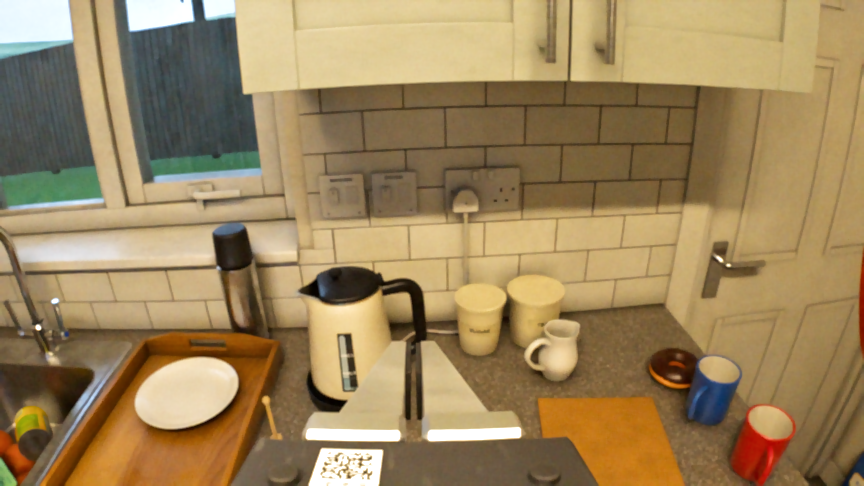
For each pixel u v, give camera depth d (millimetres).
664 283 1079
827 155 1018
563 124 923
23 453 752
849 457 1359
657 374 841
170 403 811
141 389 823
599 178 970
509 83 888
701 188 984
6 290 992
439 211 979
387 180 938
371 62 565
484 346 952
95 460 677
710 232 1079
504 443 98
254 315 954
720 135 958
